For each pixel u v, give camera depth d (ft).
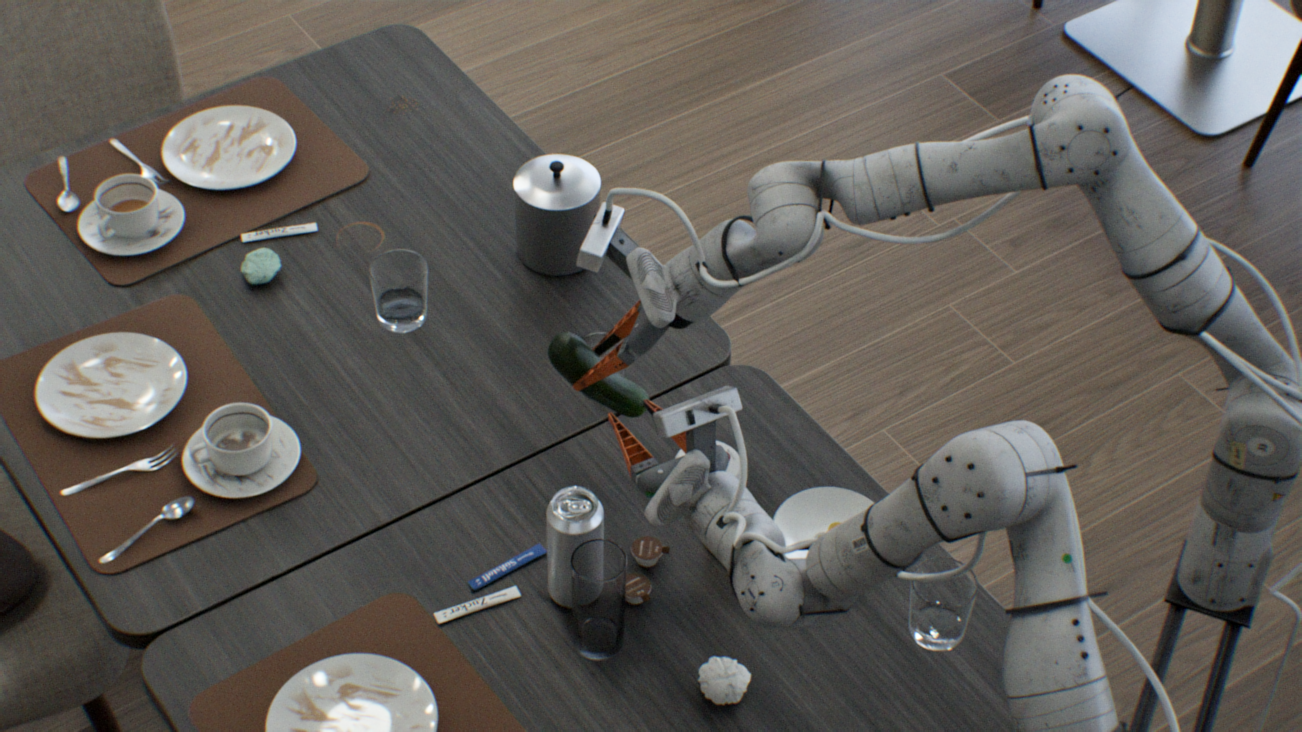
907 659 8.490
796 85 15.063
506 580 8.729
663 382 9.534
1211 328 7.774
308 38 15.332
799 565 7.269
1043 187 7.415
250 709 8.244
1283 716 11.363
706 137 14.641
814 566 7.066
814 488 9.031
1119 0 15.788
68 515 8.908
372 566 8.767
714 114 14.818
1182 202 14.264
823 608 7.271
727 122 14.759
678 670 8.430
